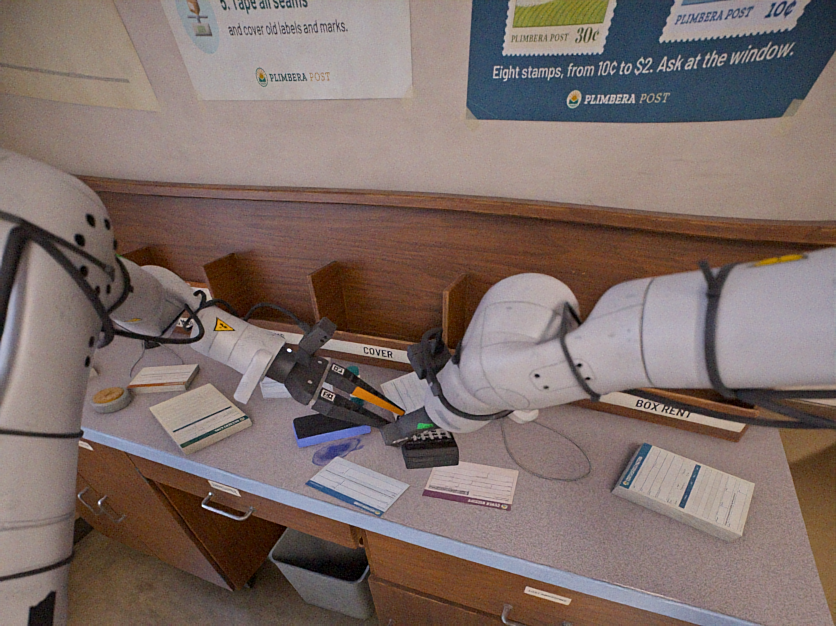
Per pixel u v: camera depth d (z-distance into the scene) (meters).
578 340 0.236
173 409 0.872
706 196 0.641
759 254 0.660
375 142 0.754
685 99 0.577
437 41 0.626
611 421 0.849
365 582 1.307
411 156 0.751
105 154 0.975
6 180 0.213
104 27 0.792
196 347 0.548
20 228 0.211
